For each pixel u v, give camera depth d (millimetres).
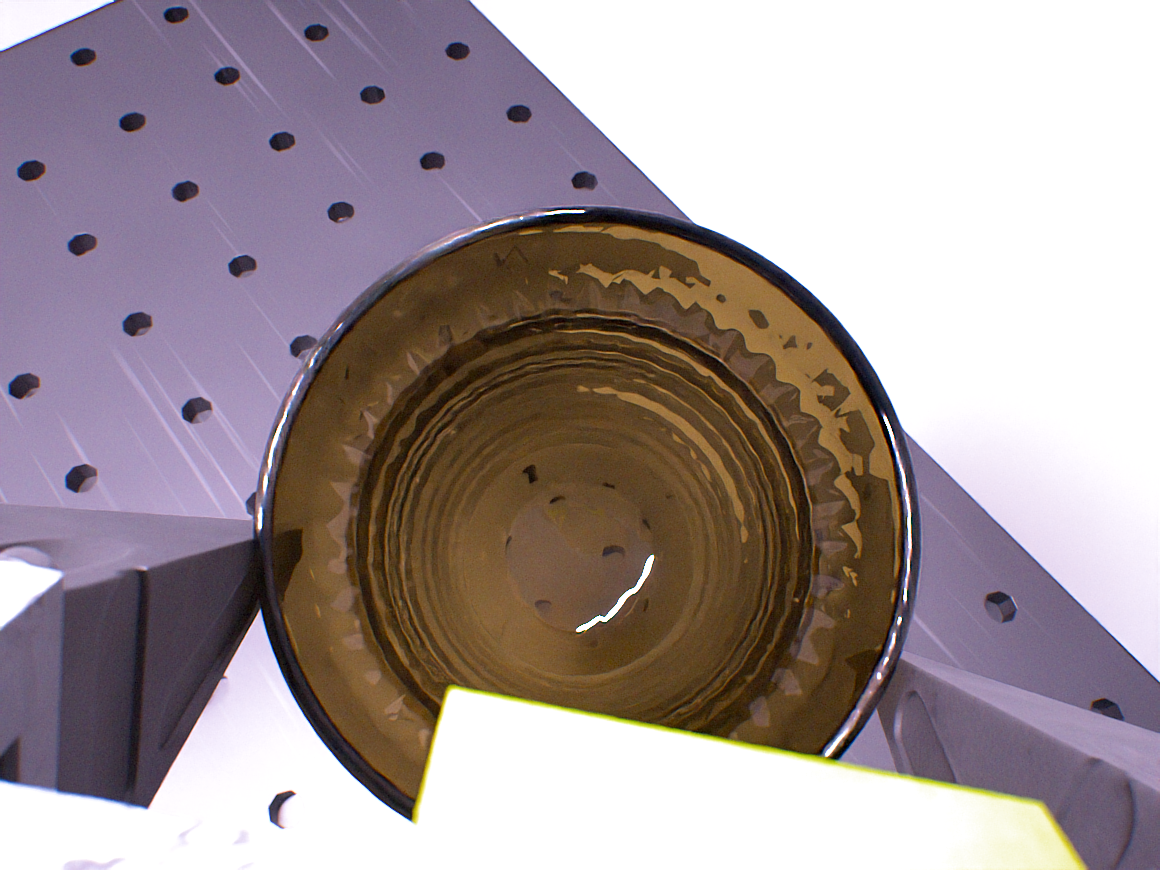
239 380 398
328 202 440
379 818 327
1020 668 357
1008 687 118
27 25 471
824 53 316
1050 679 356
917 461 393
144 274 419
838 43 309
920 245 330
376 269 425
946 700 111
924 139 302
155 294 415
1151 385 284
